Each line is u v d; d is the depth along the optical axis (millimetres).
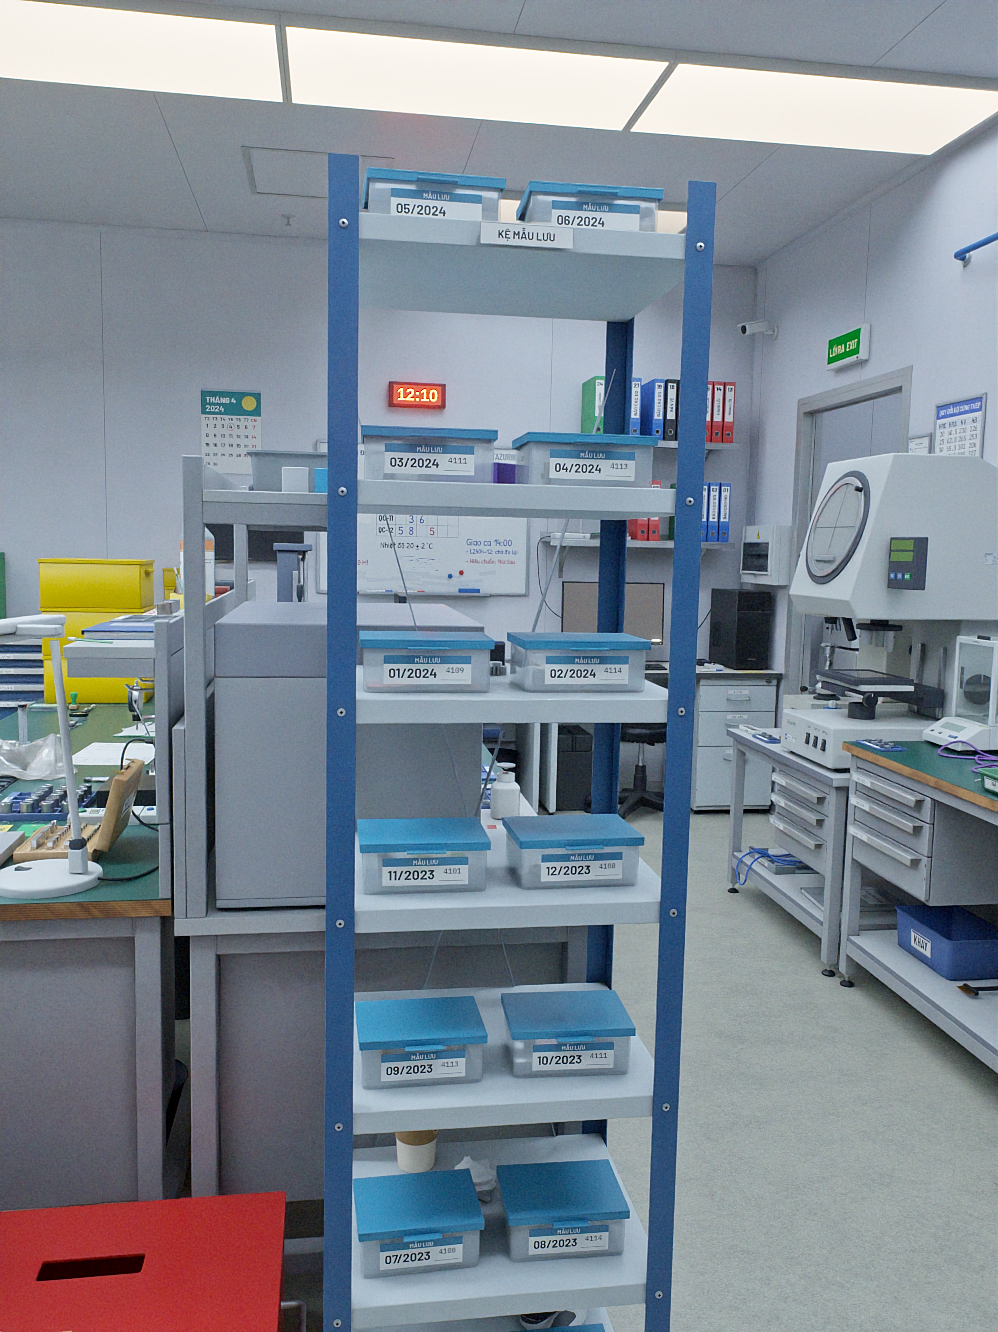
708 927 4010
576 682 1414
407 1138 1693
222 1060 1807
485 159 4408
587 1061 1475
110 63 3526
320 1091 1838
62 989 1793
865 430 6209
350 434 1275
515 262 1344
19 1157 1813
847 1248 2183
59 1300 1485
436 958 1844
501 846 1641
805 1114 2695
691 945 3824
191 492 1639
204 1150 1776
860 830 3320
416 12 3211
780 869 4100
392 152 4353
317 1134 1846
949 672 3671
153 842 2061
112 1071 1821
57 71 3598
